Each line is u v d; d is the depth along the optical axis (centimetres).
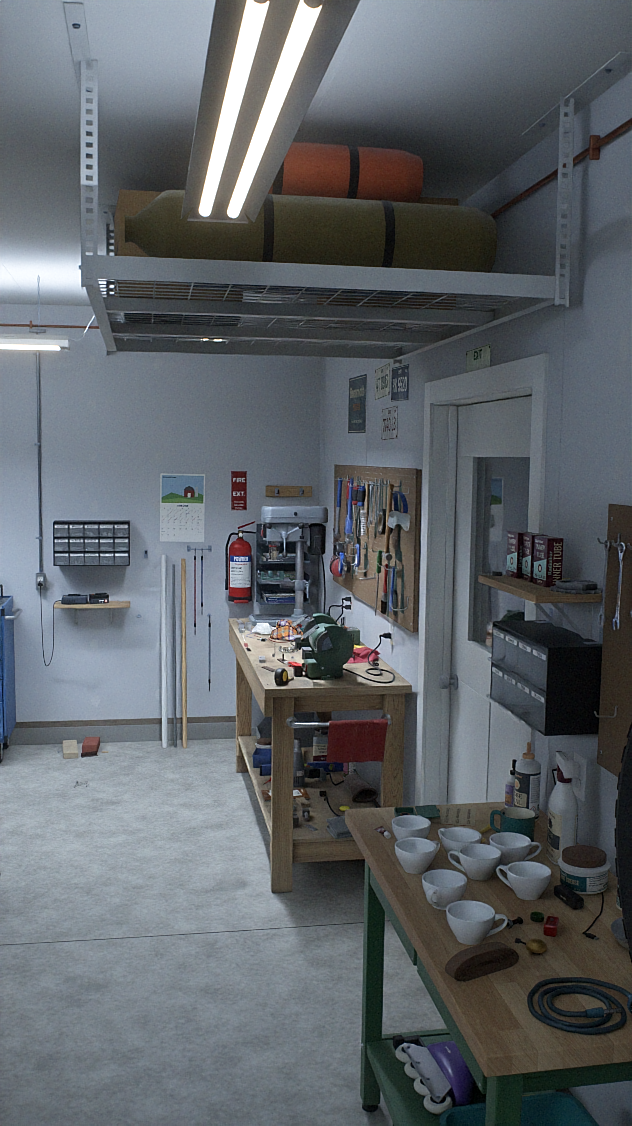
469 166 310.8
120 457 628.8
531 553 263.6
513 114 262.5
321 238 246.9
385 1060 269.5
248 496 645.2
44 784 561.0
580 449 261.2
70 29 210.8
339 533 572.5
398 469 439.0
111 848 471.0
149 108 261.5
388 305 300.4
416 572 415.4
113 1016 328.3
